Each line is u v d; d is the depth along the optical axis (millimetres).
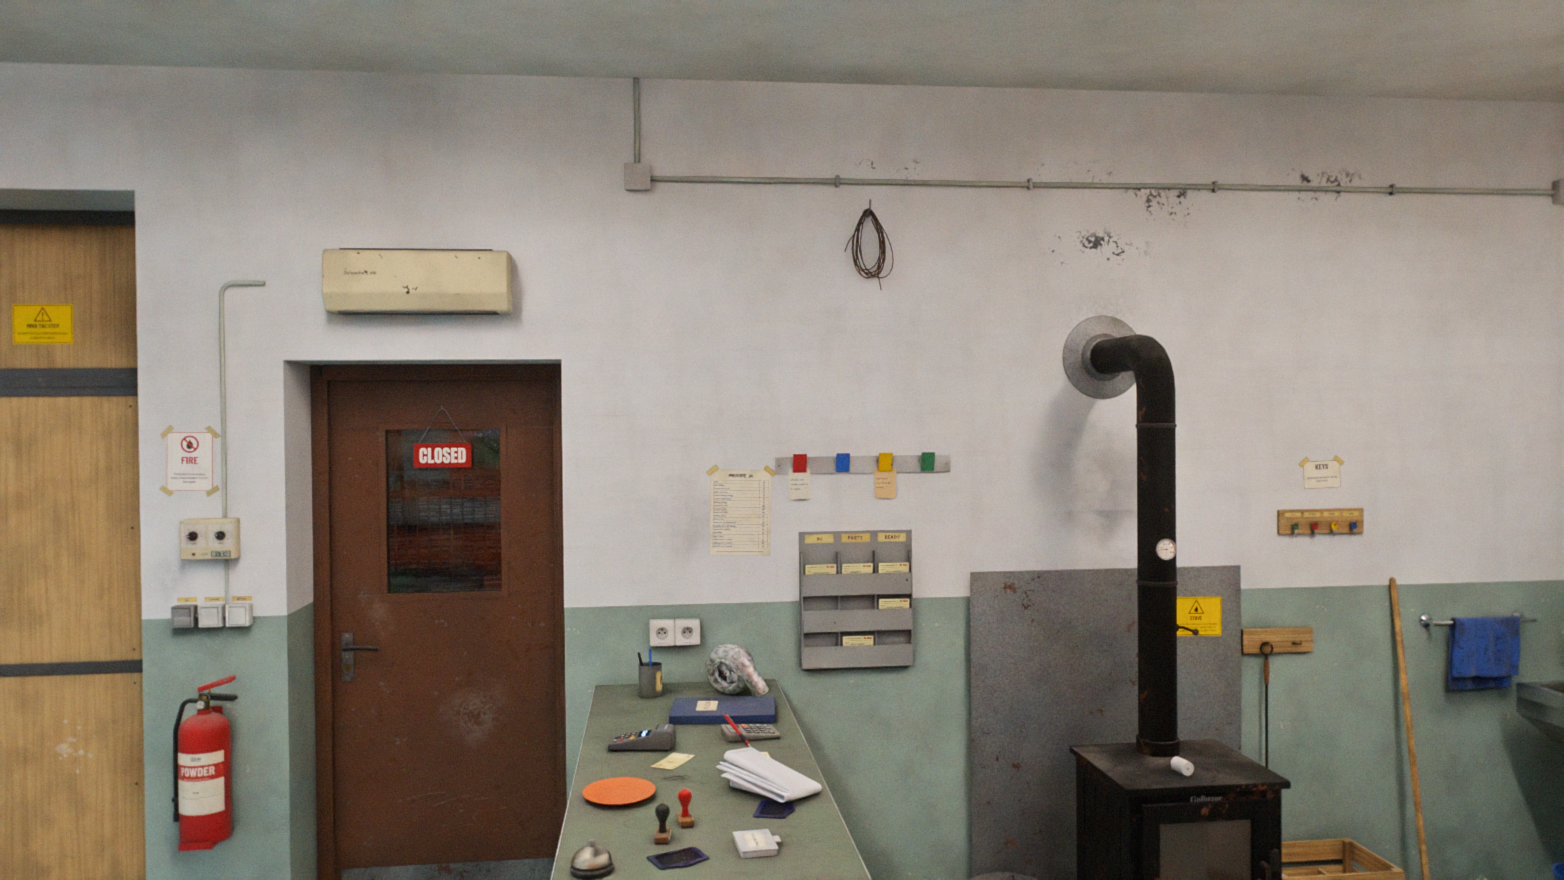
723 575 3899
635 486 3861
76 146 3644
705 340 3883
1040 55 3644
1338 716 4165
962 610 3997
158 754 3692
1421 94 4127
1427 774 4208
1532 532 4247
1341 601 4162
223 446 3687
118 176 3660
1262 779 3343
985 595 3975
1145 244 4061
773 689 3736
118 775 4050
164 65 3662
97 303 4022
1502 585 4235
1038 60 3694
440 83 3773
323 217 3734
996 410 4004
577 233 3830
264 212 3713
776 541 3919
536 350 3818
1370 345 4164
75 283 4013
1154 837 3275
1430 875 4214
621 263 3848
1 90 3617
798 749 3051
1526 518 4243
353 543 4068
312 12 3204
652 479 3867
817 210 3923
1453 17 3331
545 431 4142
